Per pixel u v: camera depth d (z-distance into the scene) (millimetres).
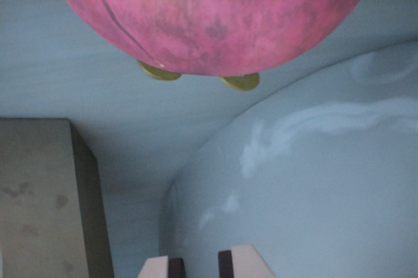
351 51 260
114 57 240
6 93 243
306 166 242
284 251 232
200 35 137
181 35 139
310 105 255
